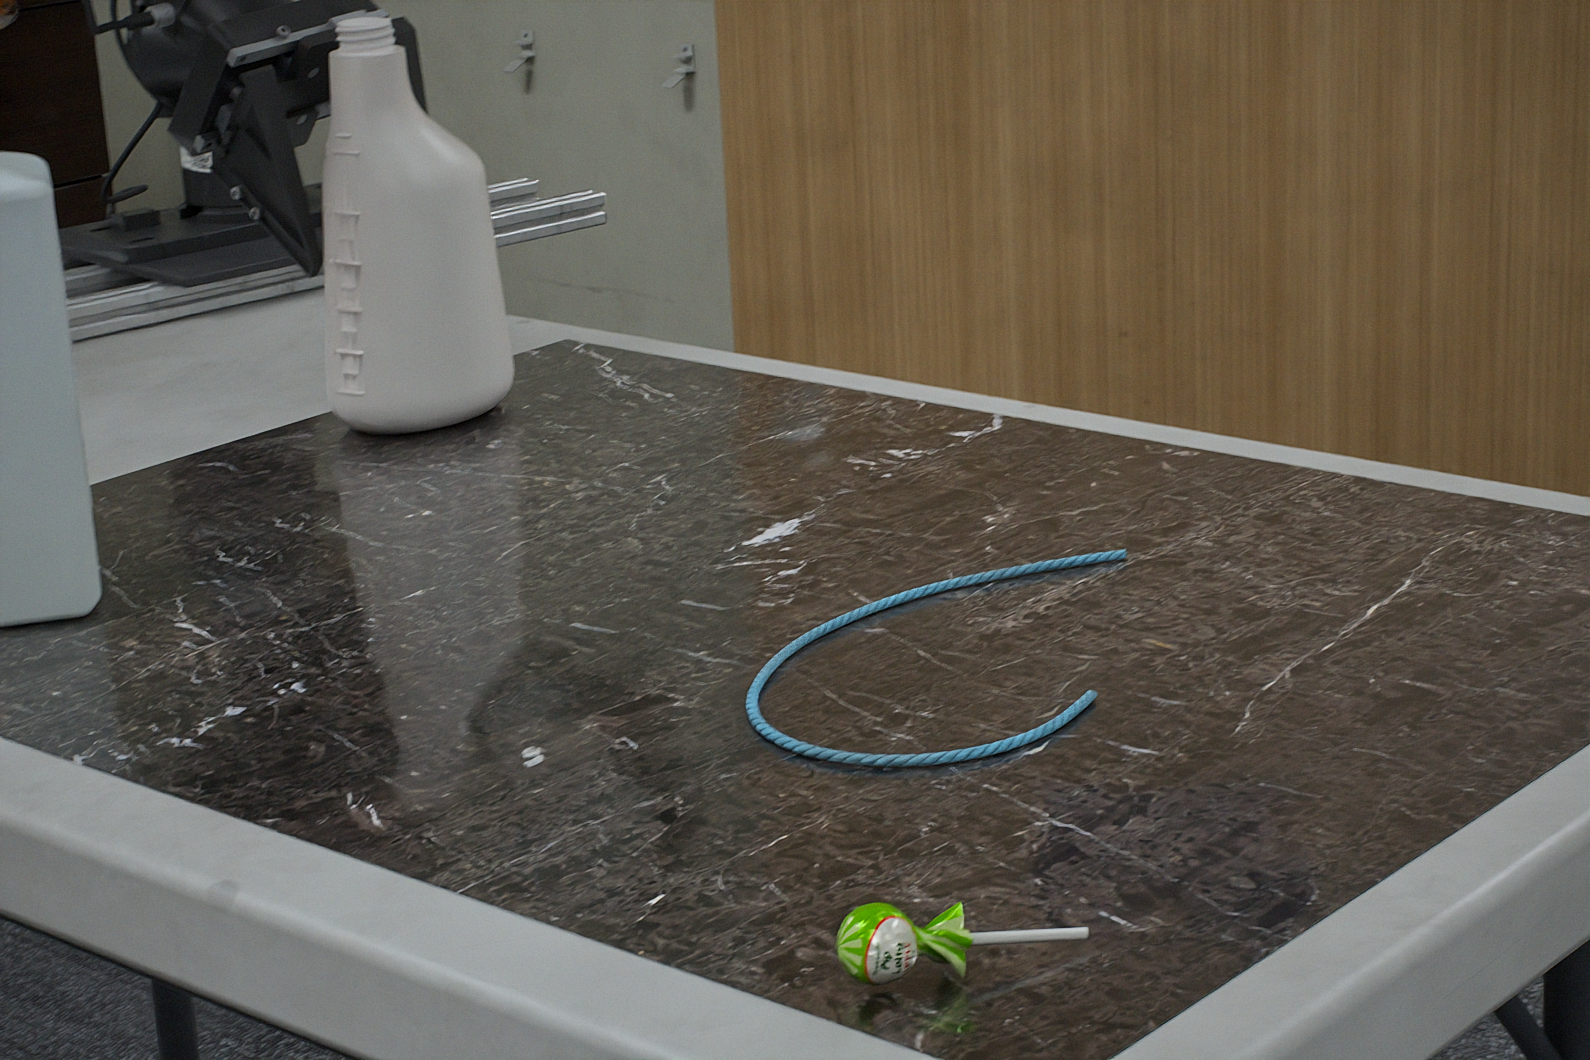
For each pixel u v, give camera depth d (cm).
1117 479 137.5
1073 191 277.3
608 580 127.5
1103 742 107.8
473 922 96.3
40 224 121.2
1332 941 92.0
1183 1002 88.5
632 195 339.8
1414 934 92.4
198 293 177.2
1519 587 121.2
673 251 338.0
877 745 108.6
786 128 289.7
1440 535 127.8
